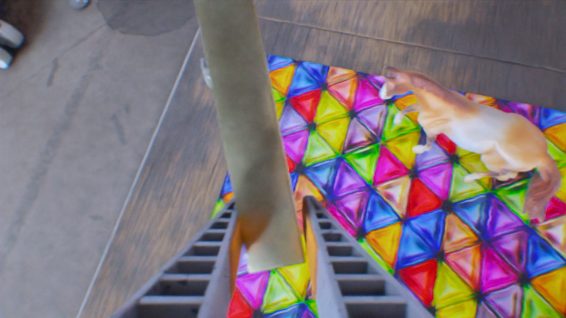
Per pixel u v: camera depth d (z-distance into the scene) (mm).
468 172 477
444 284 437
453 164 483
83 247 1370
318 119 522
